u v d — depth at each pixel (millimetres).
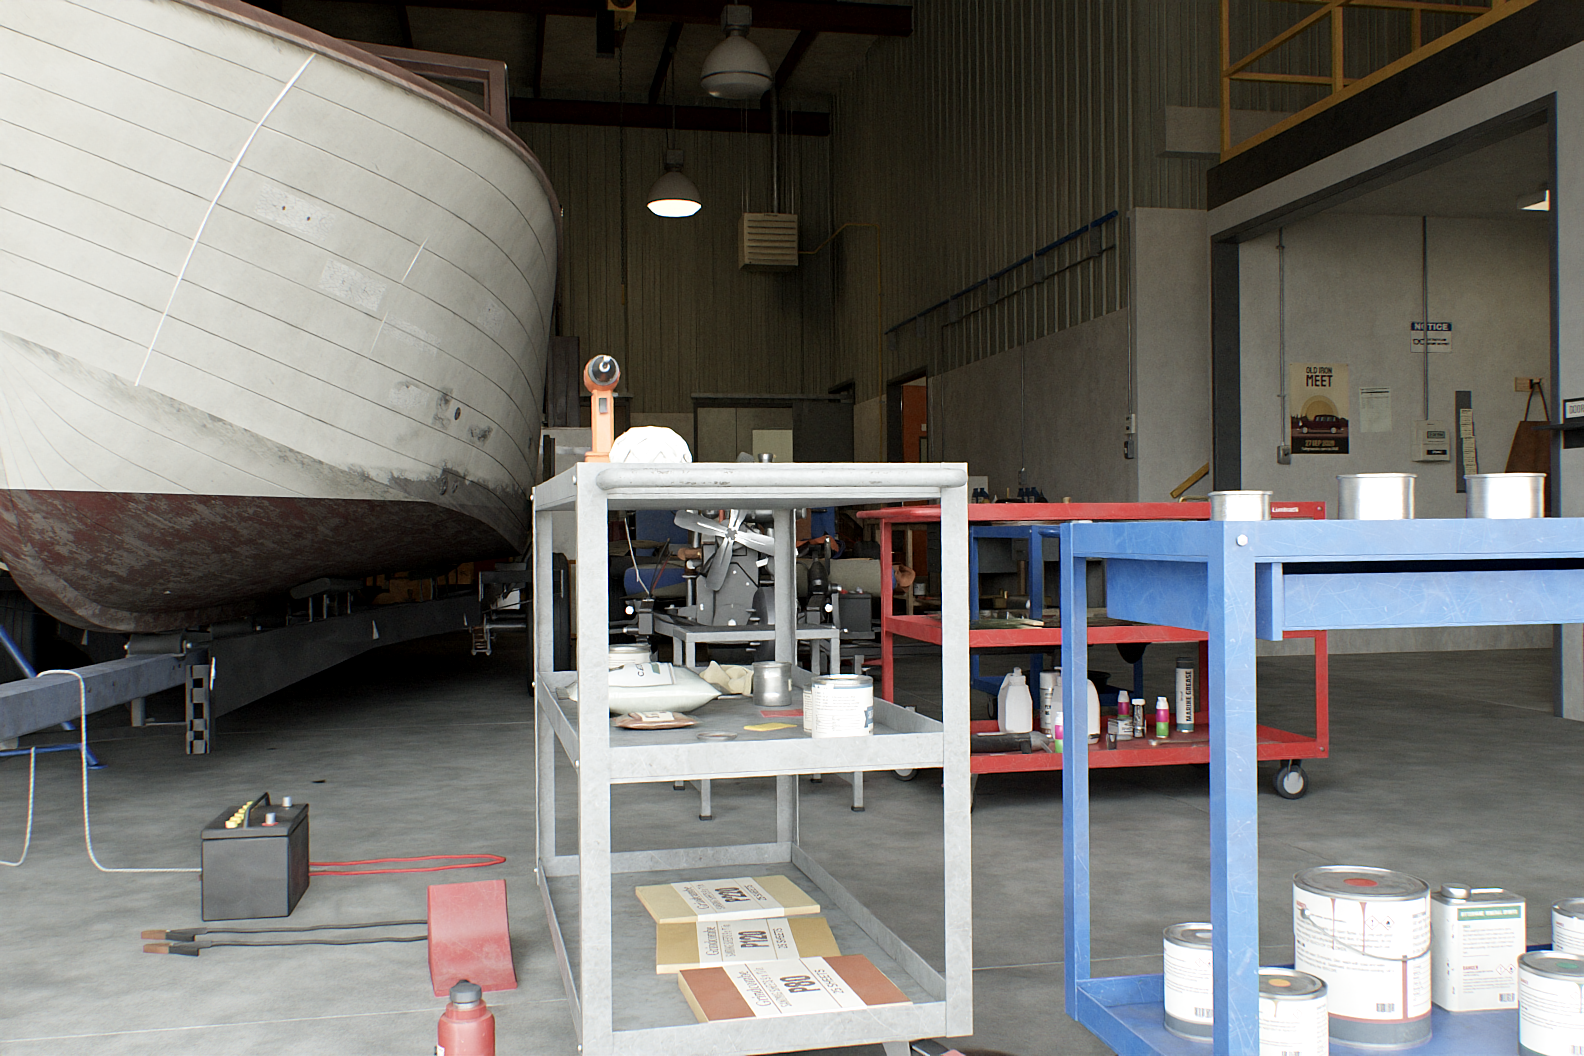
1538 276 9125
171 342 3272
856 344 17507
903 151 15459
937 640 4000
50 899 3160
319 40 3270
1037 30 11581
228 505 3690
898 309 15693
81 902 3131
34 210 2890
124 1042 2264
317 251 3595
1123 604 1929
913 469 1787
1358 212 8825
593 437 2461
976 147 13032
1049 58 11324
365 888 3231
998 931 2838
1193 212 9838
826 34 16351
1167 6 9835
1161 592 1817
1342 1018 1824
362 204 3664
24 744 3111
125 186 3047
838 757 1855
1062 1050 2190
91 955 2735
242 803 4266
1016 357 12040
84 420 3137
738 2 14669
